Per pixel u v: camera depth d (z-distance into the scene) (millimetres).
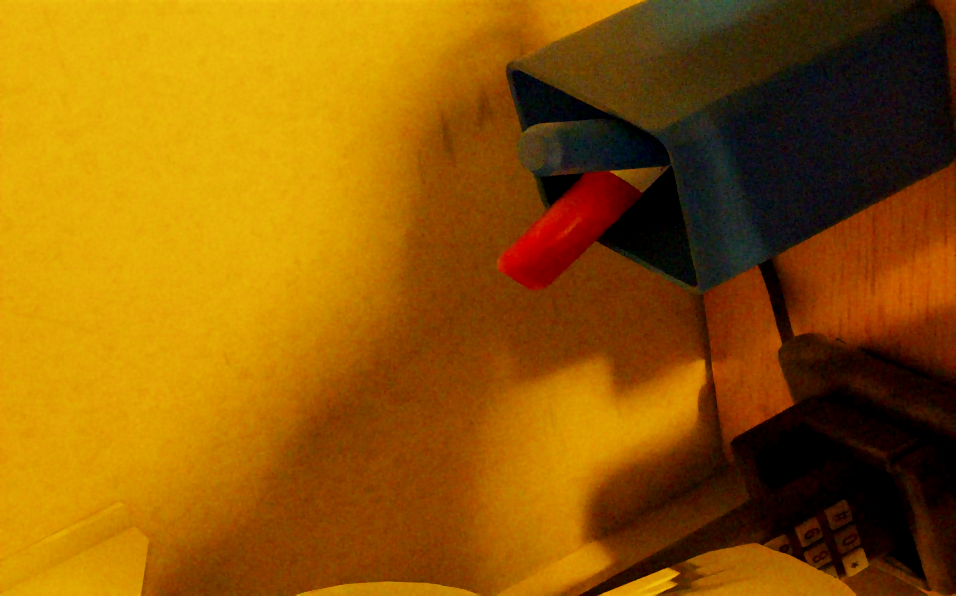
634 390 962
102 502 823
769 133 684
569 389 937
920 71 706
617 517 1014
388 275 833
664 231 737
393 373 869
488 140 819
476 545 968
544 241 727
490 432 925
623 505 1011
